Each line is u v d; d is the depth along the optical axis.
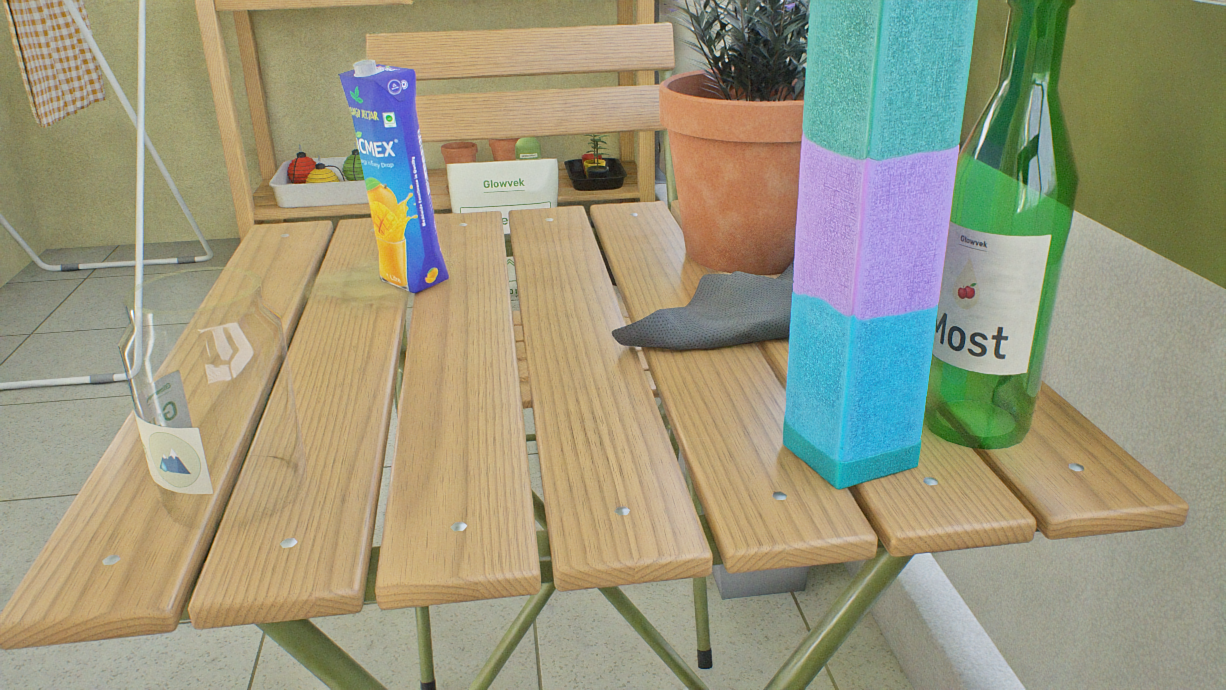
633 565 0.437
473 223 0.888
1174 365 0.810
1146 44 0.538
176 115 2.963
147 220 3.082
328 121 3.033
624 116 1.290
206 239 3.133
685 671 1.102
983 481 0.489
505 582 0.431
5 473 1.870
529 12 2.981
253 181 3.077
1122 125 0.572
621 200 3.225
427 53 1.256
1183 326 0.795
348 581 0.427
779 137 0.687
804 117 0.449
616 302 0.712
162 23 2.852
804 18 0.751
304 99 2.996
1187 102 0.514
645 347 0.646
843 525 0.458
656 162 3.172
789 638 1.419
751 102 0.681
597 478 0.498
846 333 0.451
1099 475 0.492
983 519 0.460
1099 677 0.950
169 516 0.475
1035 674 1.069
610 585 0.440
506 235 0.900
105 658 1.408
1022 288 0.475
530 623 1.016
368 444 0.534
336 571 0.434
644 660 1.384
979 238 0.473
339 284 0.753
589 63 1.281
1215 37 0.485
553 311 0.698
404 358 0.894
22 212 2.938
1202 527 0.791
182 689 1.350
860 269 0.435
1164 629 0.848
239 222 2.691
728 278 0.697
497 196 2.515
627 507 0.475
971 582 1.204
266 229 0.883
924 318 0.463
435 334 0.665
